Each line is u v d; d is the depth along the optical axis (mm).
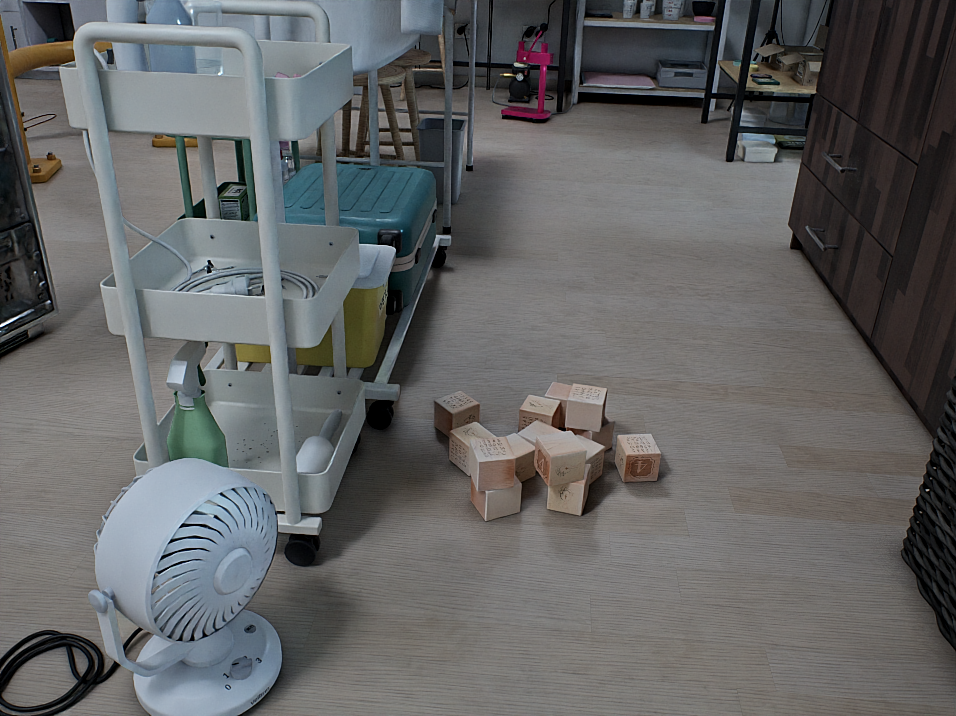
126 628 1192
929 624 1244
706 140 3887
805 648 1196
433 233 2235
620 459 1544
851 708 1107
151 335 1169
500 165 3405
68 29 4946
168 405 1720
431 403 1757
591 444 1524
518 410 1742
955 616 1193
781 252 2612
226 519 974
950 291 1560
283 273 1369
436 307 2179
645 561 1347
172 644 1084
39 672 1120
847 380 1897
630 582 1304
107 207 1063
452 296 2243
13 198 1841
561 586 1292
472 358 1938
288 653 1161
